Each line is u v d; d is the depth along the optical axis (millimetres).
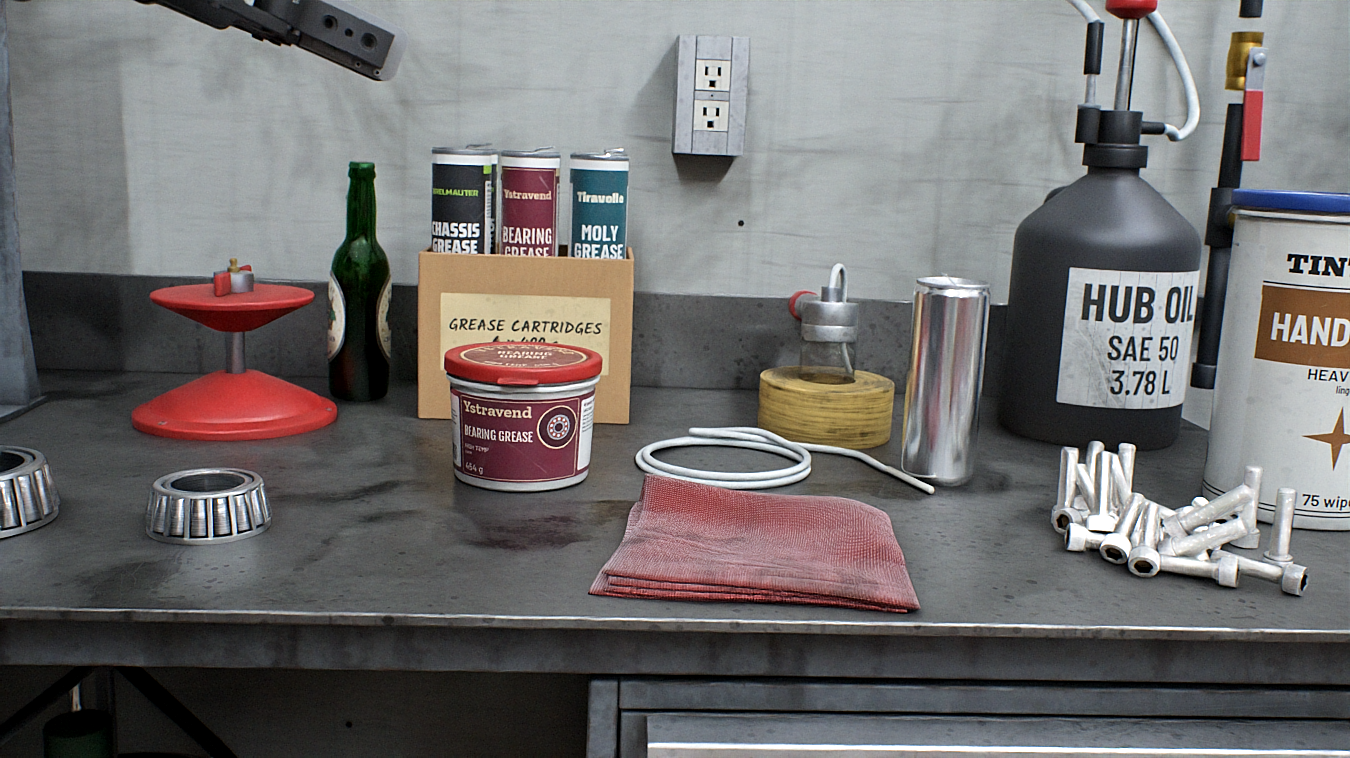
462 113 1244
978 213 1290
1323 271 834
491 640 712
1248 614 699
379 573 708
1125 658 735
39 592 659
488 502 853
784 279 1293
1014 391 1122
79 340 1236
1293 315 848
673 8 1235
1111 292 1049
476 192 1070
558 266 1073
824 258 1291
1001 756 701
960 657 729
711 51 1191
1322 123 1291
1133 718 740
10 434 982
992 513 876
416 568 719
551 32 1233
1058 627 672
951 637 726
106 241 1250
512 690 1366
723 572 710
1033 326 1095
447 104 1241
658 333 1265
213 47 1219
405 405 1143
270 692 1352
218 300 995
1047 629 671
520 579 708
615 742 724
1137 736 721
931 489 917
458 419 888
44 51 1212
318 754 1369
